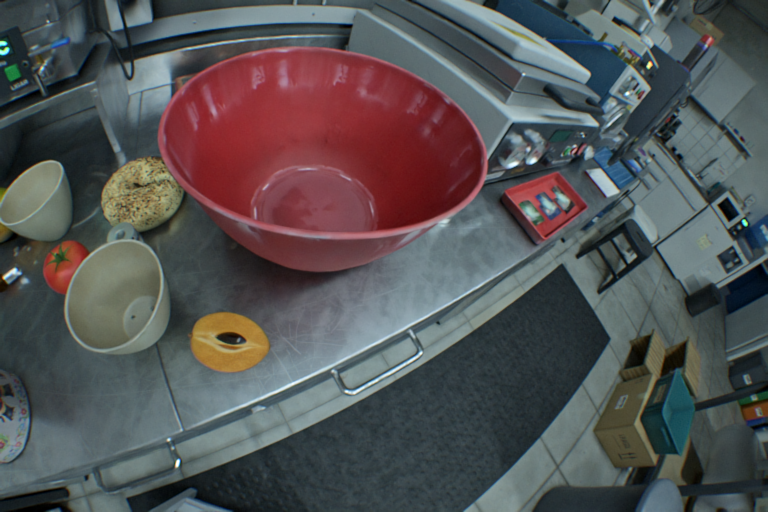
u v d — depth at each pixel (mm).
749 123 1287
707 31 857
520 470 984
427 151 322
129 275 216
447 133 296
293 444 870
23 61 132
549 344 1363
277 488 769
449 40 354
